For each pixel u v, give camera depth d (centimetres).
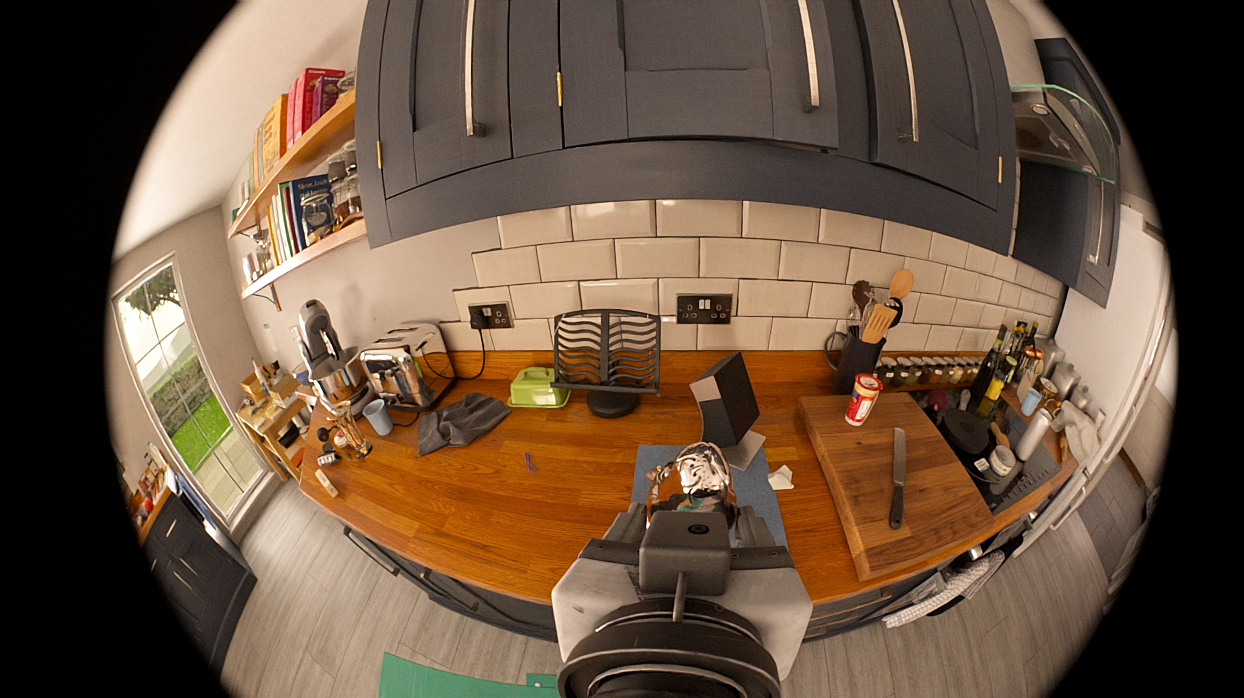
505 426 74.6
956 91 18.3
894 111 23.6
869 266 66.4
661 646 5.4
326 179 58.7
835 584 34.5
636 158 34.1
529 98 30.1
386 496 51.2
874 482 46.1
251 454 101.5
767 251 68.6
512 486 57.9
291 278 82.3
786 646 6.9
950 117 21.5
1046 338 59.4
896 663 49.9
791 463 59.5
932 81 19.1
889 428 57.7
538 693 23.0
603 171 35.3
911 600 57.2
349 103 34.4
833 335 74.8
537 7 22.0
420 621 80.3
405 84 26.7
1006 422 51.2
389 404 72.7
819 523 45.7
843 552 39.3
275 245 55.1
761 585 8.8
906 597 50.7
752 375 85.5
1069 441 29.1
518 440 70.1
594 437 70.9
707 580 8.6
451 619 85.9
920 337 74.0
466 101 27.1
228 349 83.7
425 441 66.7
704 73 25.9
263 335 105.8
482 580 38.8
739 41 23.0
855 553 36.8
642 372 88.1
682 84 27.2
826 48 19.9
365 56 21.4
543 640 85.4
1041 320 58.1
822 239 65.2
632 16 23.1
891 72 20.3
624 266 74.0
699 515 11.7
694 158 33.5
